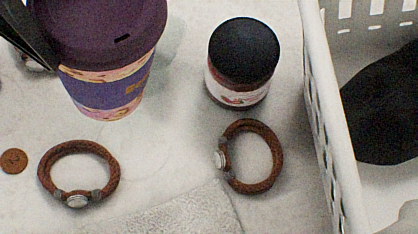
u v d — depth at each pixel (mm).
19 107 791
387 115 736
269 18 843
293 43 834
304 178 784
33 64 792
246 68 733
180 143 788
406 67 776
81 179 769
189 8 841
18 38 463
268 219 767
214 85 768
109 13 483
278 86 816
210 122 798
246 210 769
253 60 736
